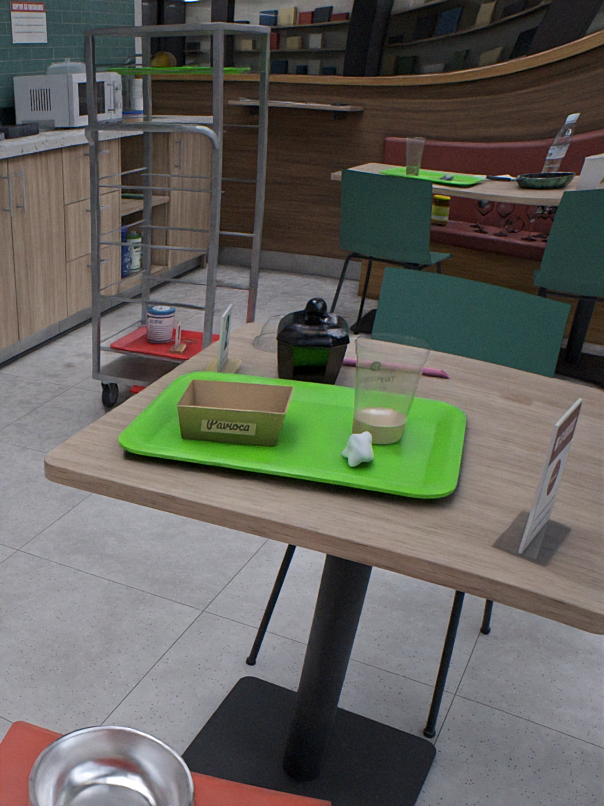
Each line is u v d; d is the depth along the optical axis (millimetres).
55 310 3692
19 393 3299
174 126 2283
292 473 917
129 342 3038
